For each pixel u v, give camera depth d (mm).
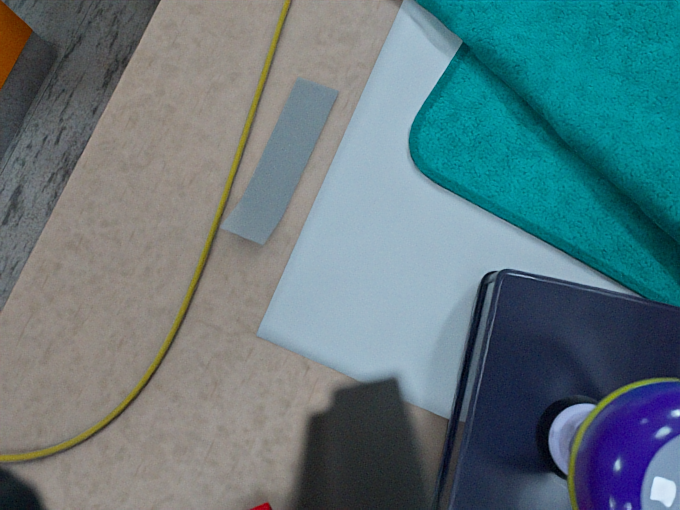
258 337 186
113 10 1250
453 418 169
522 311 155
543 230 183
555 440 140
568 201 184
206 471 179
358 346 183
